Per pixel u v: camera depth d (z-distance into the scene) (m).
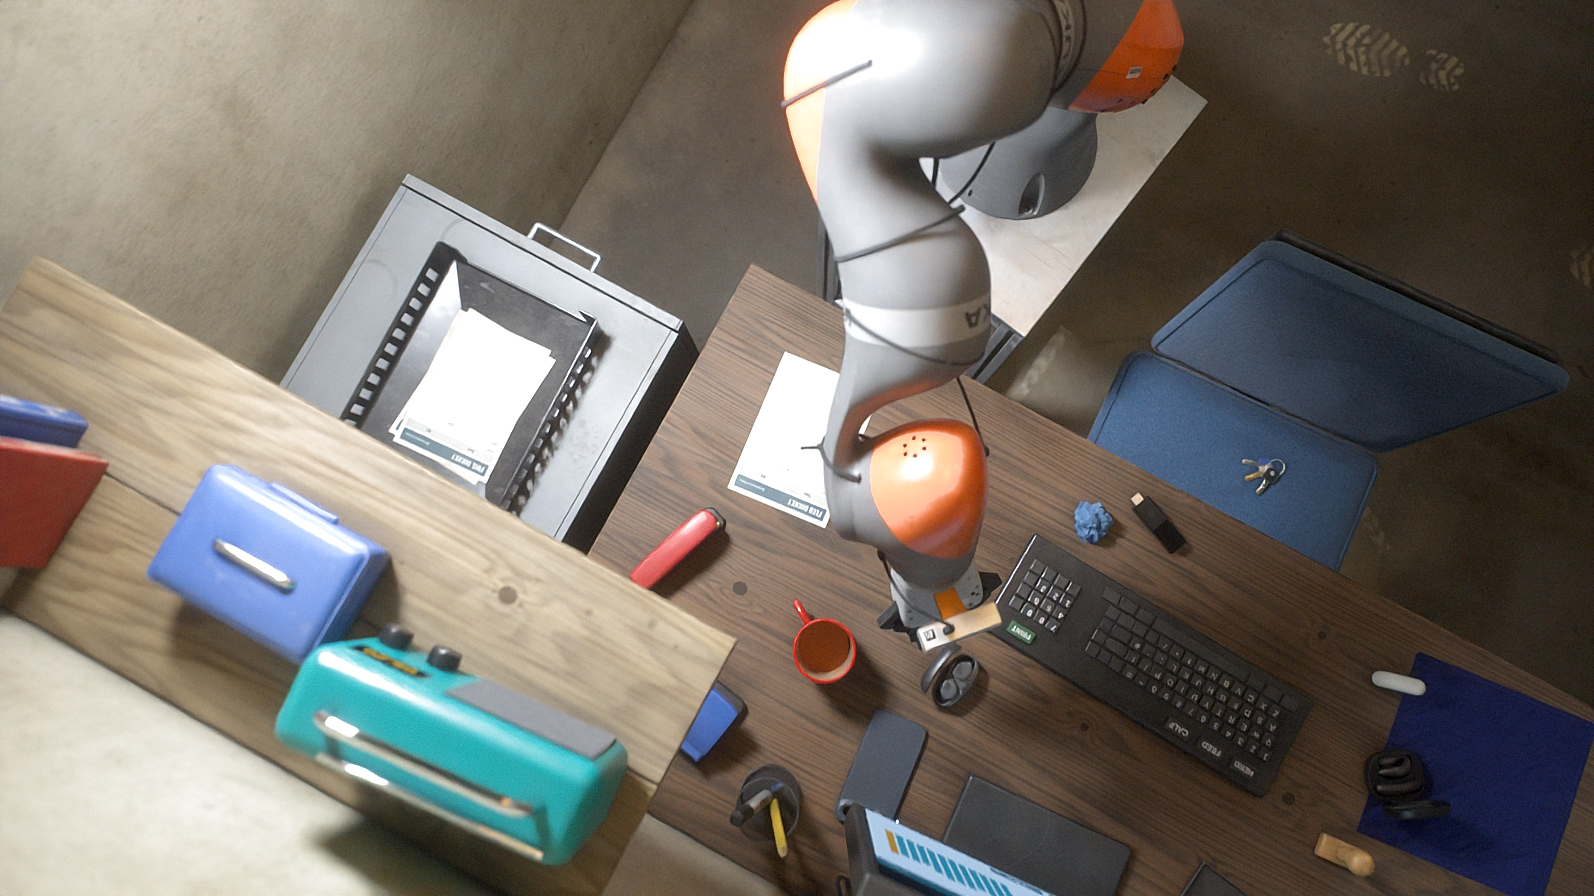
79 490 0.963
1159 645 1.421
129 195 1.122
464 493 0.982
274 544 0.908
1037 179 1.454
